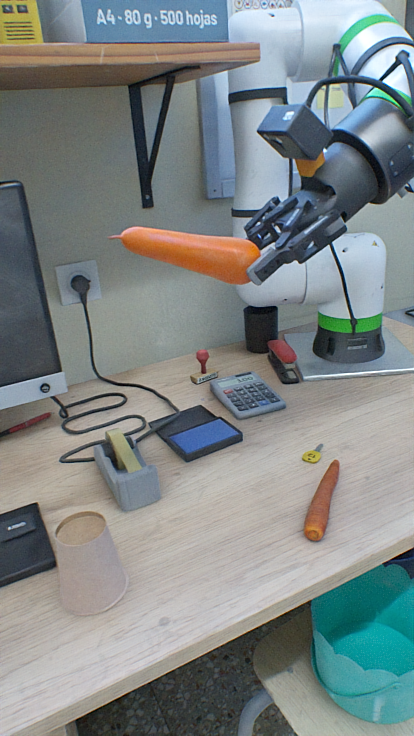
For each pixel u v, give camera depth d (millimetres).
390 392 993
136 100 1009
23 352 832
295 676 794
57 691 500
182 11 717
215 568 626
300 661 816
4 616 585
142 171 1060
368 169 546
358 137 535
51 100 948
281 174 973
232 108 946
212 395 1035
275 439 873
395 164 541
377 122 535
